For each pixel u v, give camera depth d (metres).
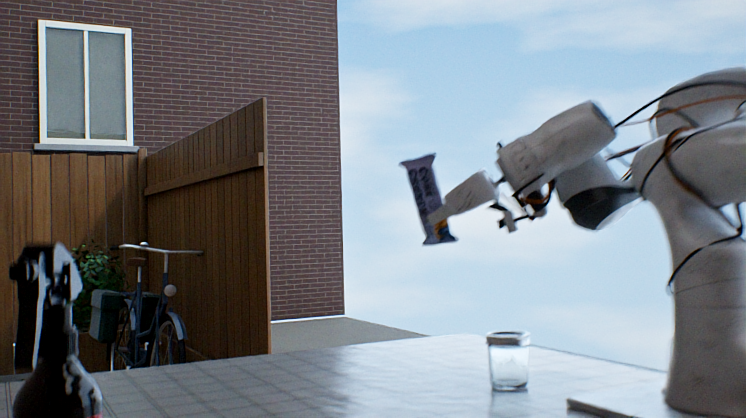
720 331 0.976
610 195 1.151
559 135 1.121
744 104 1.070
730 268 0.976
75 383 0.587
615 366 1.377
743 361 0.963
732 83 1.142
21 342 0.537
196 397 1.210
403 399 1.158
